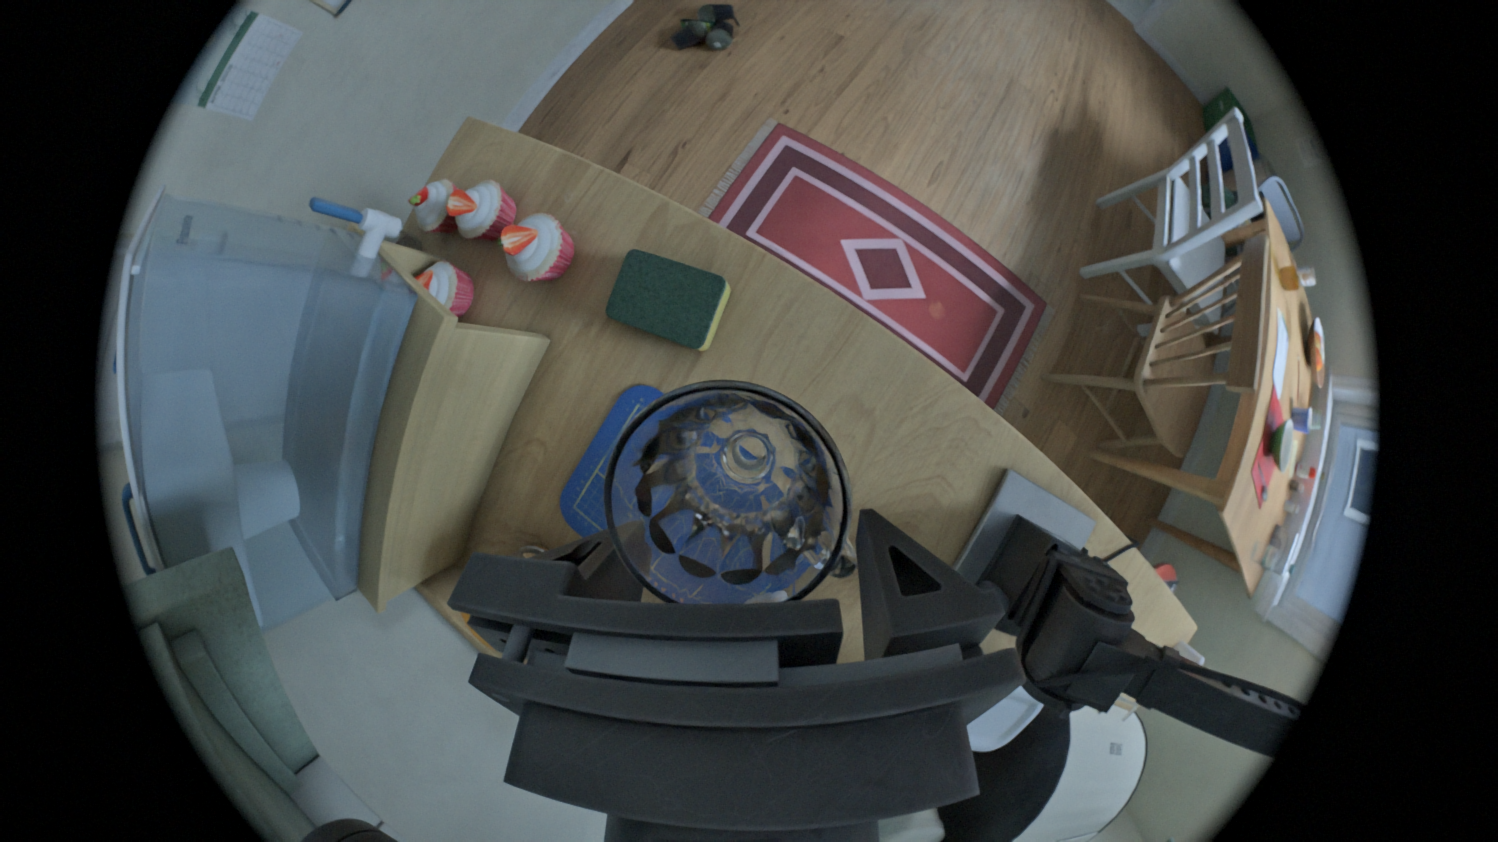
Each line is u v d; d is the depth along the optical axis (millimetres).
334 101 493
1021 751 283
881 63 1111
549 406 383
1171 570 684
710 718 51
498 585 74
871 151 1159
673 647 65
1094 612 161
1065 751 225
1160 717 496
